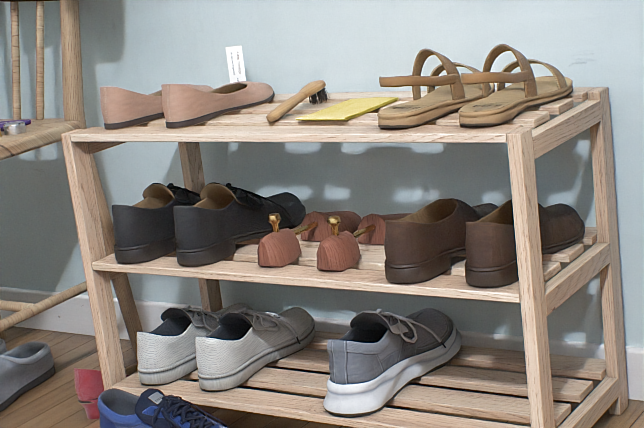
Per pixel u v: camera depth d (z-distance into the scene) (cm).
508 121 156.7
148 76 221.0
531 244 152.8
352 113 173.1
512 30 181.8
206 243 183.3
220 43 210.6
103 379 198.4
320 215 187.6
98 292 194.6
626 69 174.3
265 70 207.2
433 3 187.4
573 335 189.7
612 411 182.0
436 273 164.9
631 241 180.7
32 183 244.0
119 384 197.7
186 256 182.9
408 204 199.2
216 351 188.0
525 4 179.7
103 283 195.4
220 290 225.3
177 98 180.1
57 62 231.9
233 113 191.6
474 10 184.2
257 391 188.1
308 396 202.6
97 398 202.3
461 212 171.4
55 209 242.5
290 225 197.8
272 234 178.8
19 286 254.1
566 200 184.4
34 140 204.0
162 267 185.6
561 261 168.9
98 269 192.4
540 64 180.9
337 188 205.7
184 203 195.2
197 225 182.2
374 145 199.7
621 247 181.7
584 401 173.6
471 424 167.7
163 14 215.5
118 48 223.0
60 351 238.4
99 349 197.0
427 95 174.8
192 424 177.9
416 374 184.5
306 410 178.9
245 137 170.7
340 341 173.6
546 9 178.2
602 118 171.3
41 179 242.4
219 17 209.3
